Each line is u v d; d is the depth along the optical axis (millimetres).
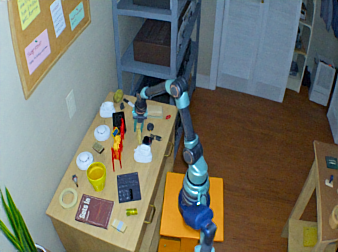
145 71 1913
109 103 1722
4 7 785
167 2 1644
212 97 3241
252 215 2229
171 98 1971
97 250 1338
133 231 1240
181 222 1354
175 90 1118
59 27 1183
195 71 3197
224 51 3085
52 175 1346
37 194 1218
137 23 2294
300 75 3288
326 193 1292
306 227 1815
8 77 910
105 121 1711
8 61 892
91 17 1504
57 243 1454
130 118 1731
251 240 2076
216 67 3154
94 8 1517
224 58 3142
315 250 1225
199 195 1259
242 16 2799
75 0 1279
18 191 1058
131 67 1930
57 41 1199
